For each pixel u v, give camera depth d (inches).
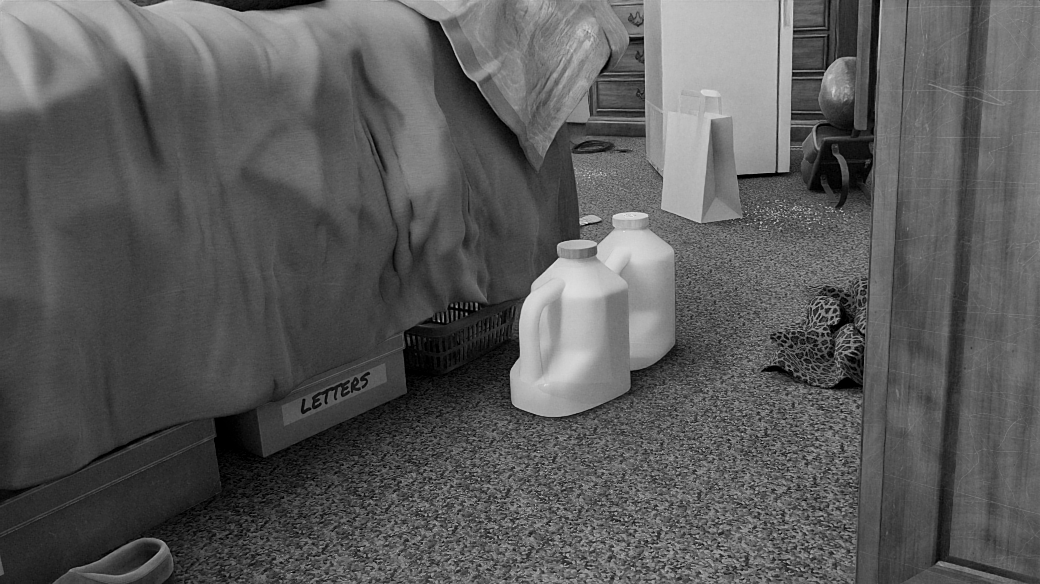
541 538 47.93
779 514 48.88
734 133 137.09
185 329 48.32
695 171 113.98
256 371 51.05
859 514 37.27
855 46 171.17
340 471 56.26
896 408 35.34
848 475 52.41
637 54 184.25
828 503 49.67
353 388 63.43
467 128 66.40
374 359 64.36
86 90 43.79
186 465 52.44
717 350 72.06
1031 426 33.00
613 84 188.92
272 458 58.45
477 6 65.73
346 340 57.46
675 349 72.76
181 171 48.67
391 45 60.23
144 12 49.13
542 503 51.30
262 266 51.78
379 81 59.66
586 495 51.87
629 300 70.22
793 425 58.84
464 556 46.74
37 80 42.11
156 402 48.03
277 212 52.73
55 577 46.87
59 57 43.92
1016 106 30.75
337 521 50.68
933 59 31.61
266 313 52.05
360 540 48.71
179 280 48.10
